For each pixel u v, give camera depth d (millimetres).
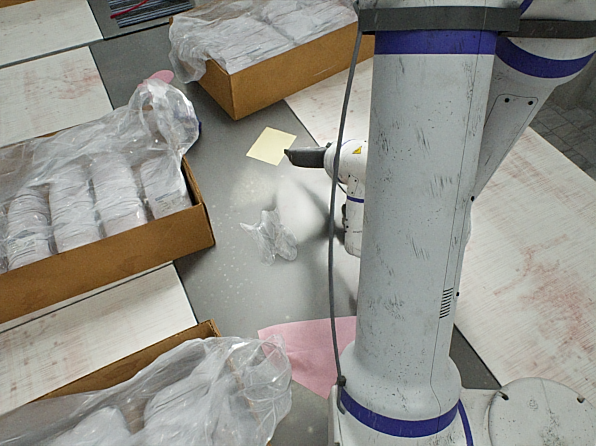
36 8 1774
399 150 437
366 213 498
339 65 1466
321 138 1307
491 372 900
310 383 890
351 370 560
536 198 1160
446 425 535
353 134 1314
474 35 393
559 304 983
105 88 1512
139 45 1608
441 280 477
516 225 1111
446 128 418
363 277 521
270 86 1344
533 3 400
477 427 569
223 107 1381
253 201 1171
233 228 1120
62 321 980
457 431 563
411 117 422
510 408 575
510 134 589
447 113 413
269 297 1006
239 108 1330
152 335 957
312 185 1200
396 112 429
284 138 1309
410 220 453
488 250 1069
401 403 513
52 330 968
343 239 1095
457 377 555
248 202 1169
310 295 1007
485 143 613
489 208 1144
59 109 1405
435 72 402
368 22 410
